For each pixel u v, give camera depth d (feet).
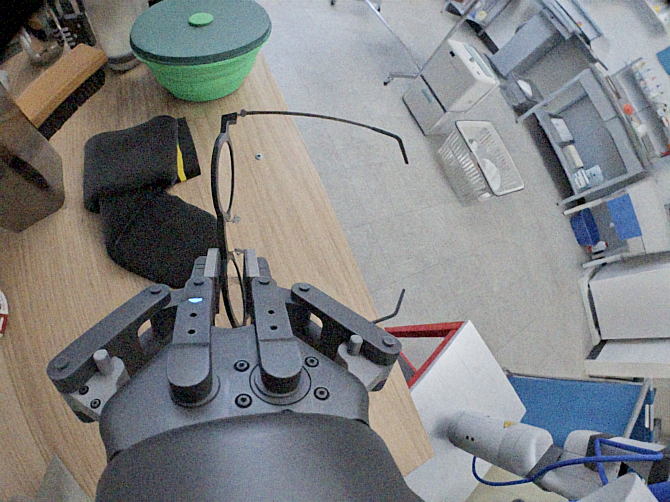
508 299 5.099
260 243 0.876
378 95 4.511
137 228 0.702
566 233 6.482
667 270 4.077
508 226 5.375
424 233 4.465
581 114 5.589
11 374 0.495
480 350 1.876
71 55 0.477
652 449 0.573
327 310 0.372
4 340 0.494
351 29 4.552
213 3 0.588
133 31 0.475
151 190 0.683
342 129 4.122
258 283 0.386
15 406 0.487
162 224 0.730
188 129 0.779
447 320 4.451
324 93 4.081
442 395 1.718
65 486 0.506
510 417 1.952
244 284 0.463
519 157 6.027
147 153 0.647
